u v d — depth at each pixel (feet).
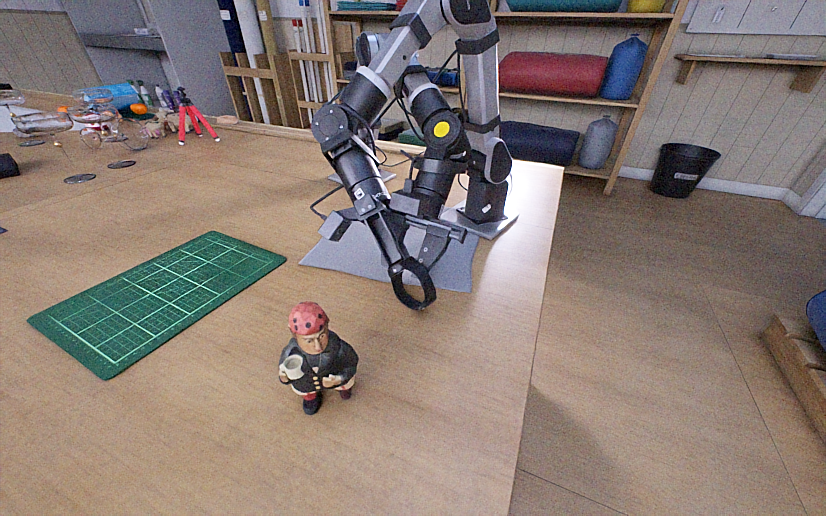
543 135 7.912
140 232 2.203
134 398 1.229
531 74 7.212
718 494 2.784
